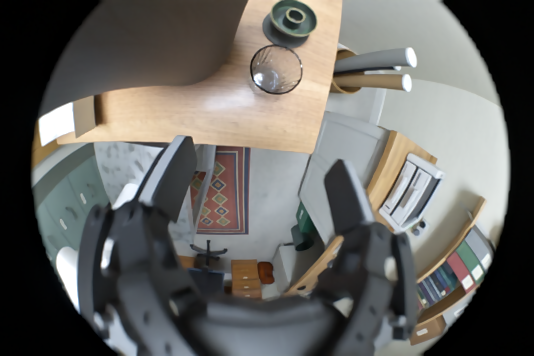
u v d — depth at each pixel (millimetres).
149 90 180
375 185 504
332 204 70
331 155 892
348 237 53
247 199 1356
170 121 222
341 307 1069
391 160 454
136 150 264
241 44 183
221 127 253
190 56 76
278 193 1396
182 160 53
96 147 210
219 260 1889
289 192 1418
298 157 1240
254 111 250
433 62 261
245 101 238
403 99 759
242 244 1734
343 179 64
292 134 287
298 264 1527
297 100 254
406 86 313
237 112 245
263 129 271
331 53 211
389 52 268
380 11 209
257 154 1153
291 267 1479
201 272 1205
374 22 308
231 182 1230
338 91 718
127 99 170
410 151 464
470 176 229
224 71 203
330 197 73
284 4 123
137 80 59
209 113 235
